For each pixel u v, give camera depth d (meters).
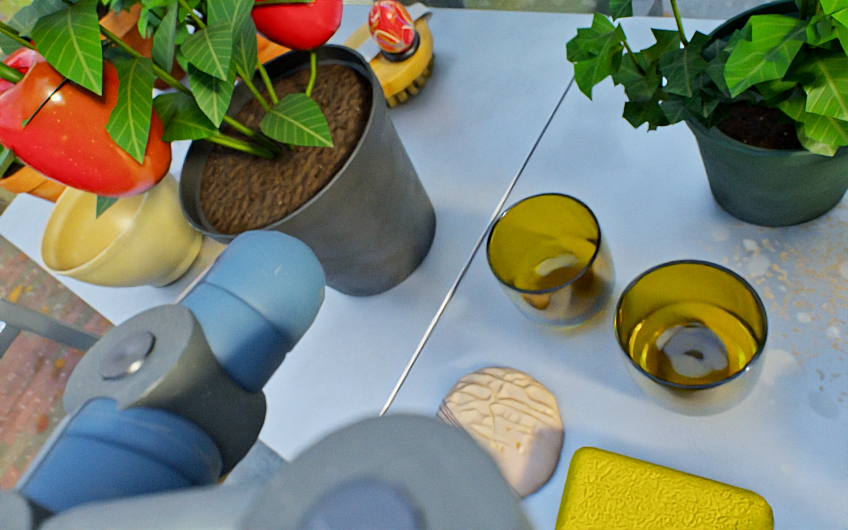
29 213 0.881
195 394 0.069
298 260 0.082
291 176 0.405
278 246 0.082
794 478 0.324
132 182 0.327
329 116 0.418
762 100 0.289
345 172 0.366
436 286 0.490
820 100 0.231
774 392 0.347
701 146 0.357
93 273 0.559
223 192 0.432
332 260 0.435
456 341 0.457
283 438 0.486
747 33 0.243
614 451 0.370
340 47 0.430
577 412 0.392
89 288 0.716
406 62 0.582
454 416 0.412
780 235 0.388
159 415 0.065
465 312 0.466
